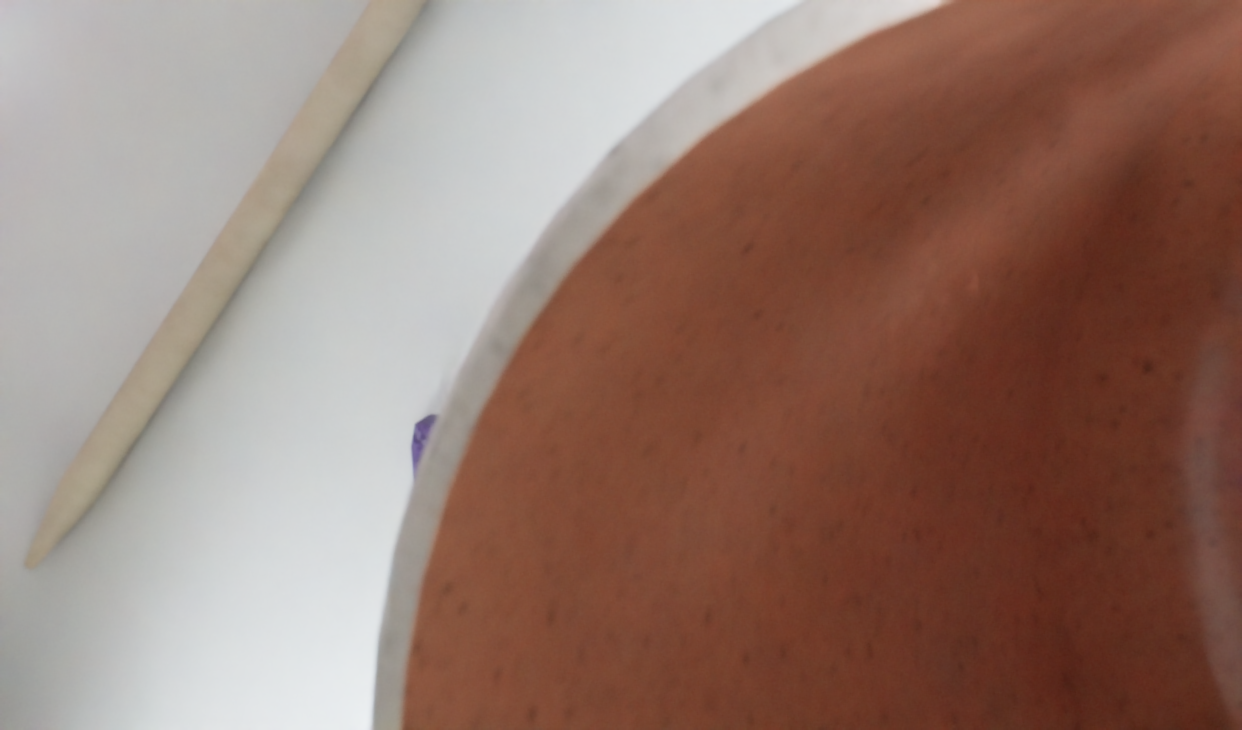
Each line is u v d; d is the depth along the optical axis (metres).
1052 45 0.111
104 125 0.217
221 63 0.208
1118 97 0.135
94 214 0.220
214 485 0.218
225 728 0.223
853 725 0.136
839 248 0.116
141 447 0.222
